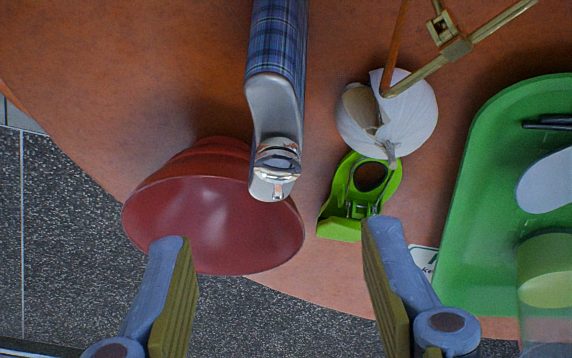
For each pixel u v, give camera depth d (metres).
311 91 0.429
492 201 0.504
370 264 0.218
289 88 0.287
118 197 0.536
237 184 0.488
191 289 0.226
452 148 0.467
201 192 0.492
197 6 0.380
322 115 0.447
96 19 0.392
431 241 0.563
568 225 0.523
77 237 2.043
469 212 0.498
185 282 0.219
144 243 0.475
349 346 2.579
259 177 0.316
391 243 0.212
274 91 0.288
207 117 0.454
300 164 0.308
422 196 0.513
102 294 2.339
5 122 1.631
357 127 0.398
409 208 0.527
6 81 0.437
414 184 0.502
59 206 1.912
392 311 0.183
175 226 0.490
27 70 0.428
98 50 0.411
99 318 2.497
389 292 0.190
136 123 0.463
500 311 0.607
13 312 2.495
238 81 0.426
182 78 0.426
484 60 0.401
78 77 0.430
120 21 0.392
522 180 0.446
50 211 1.935
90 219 1.958
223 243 0.500
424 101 0.392
